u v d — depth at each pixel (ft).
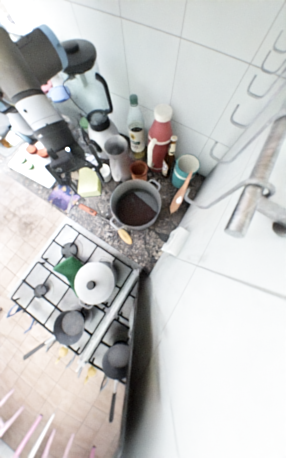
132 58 1.211
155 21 0.921
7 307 4.309
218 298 0.325
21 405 3.684
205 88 1.121
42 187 2.079
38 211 5.105
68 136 0.814
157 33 0.972
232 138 1.367
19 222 5.002
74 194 2.041
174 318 0.471
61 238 2.054
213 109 1.230
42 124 0.714
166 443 0.222
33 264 1.962
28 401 3.707
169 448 0.212
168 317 0.520
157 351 0.442
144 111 1.668
